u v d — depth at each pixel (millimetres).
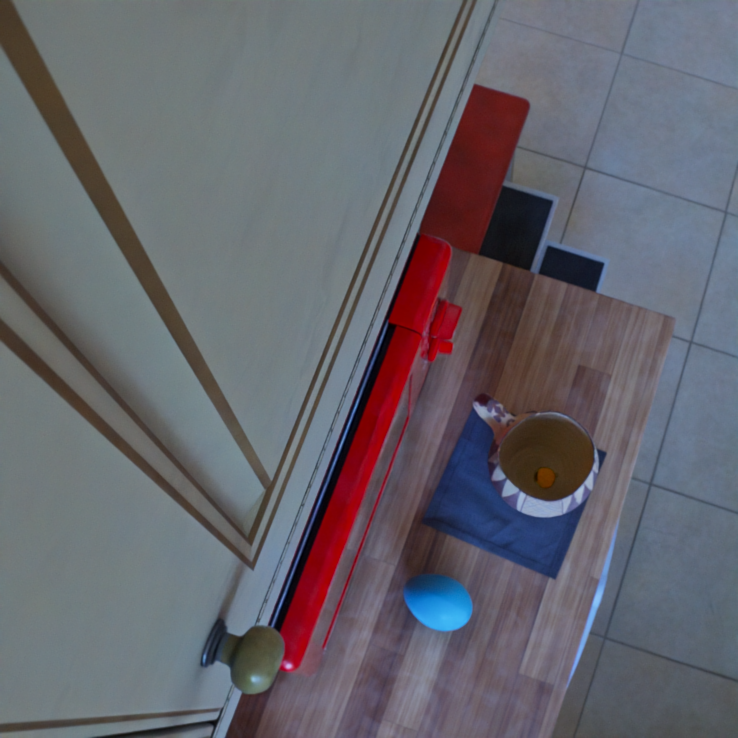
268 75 306
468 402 1231
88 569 292
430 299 990
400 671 1140
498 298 1270
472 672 1139
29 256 220
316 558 915
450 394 1235
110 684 353
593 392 1233
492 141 1684
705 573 2061
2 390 204
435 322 1045
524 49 2433
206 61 254
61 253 230
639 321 1258
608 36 2441
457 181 1663
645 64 2417
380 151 524
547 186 2323
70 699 313
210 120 271
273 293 404
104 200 226
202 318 324
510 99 1707
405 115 561
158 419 348
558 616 1155
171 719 488
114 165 223
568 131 2365
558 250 2066
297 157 370
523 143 2357
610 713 1983
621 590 2054
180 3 226
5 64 173
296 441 581
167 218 265
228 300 346
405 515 1193
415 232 782
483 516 1190
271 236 372
